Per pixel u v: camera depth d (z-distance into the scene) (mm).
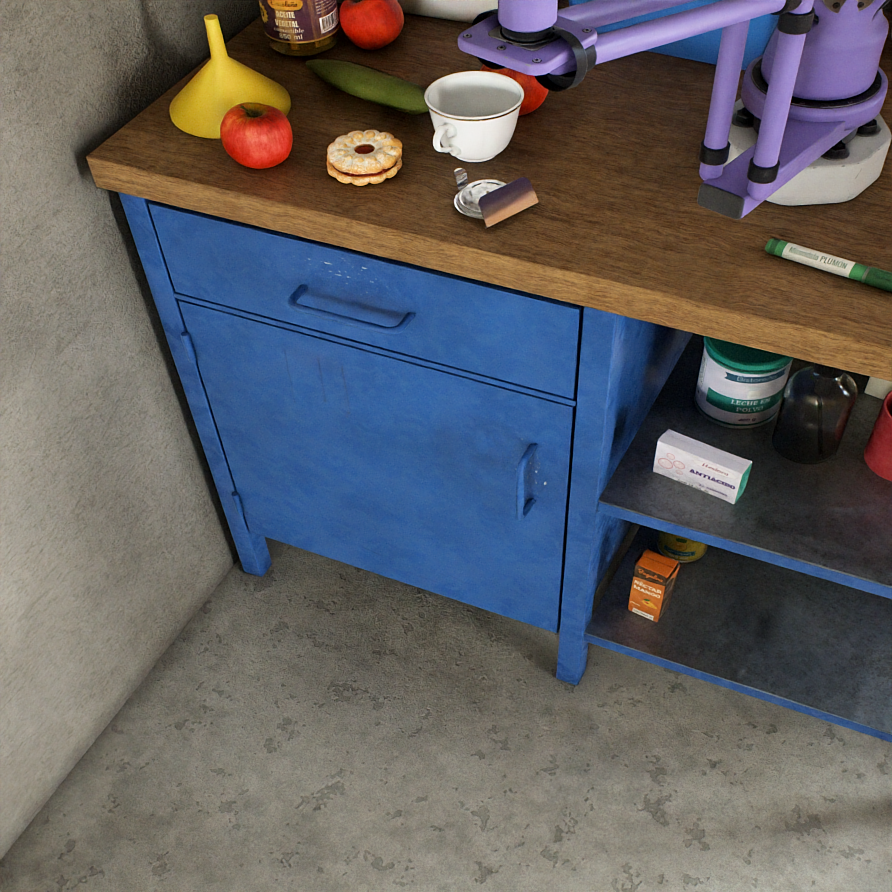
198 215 1243
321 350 1336
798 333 999
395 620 1804
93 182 1258
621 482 1366
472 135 1123
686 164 1156
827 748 1636
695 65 1278
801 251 1039
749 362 1326
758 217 1095
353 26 1286
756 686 1530
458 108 1179
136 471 1533
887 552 1286
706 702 1691
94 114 1222
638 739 1655
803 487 1351
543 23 695
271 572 1874
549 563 1489
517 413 1280
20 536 1361
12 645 1423
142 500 1571
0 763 1489
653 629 1594
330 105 1251
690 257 1060
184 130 1225
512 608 1616
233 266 1282
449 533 1526
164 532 1652
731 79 916
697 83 1254
